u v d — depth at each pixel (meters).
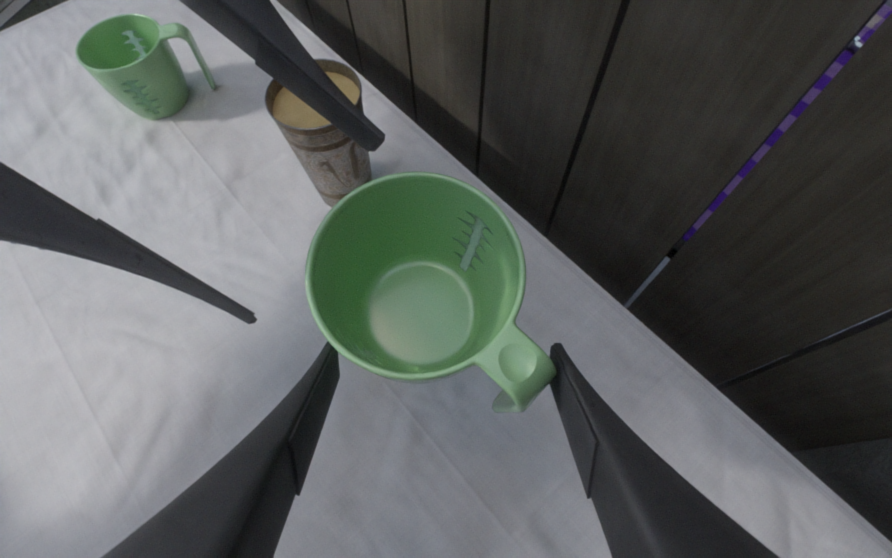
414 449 0.385
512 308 0.186
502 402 0.222
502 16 0.465
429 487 0.372
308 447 0.159
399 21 0.616
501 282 0.223
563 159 0.530
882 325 0.356
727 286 0.456
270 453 0.134
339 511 0.367
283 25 0.194
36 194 0.156
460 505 0.366
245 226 0.485
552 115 0.498
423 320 0.257
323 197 0.477
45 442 0.397
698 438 0.382
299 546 0.357
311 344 0.427
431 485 0.373
